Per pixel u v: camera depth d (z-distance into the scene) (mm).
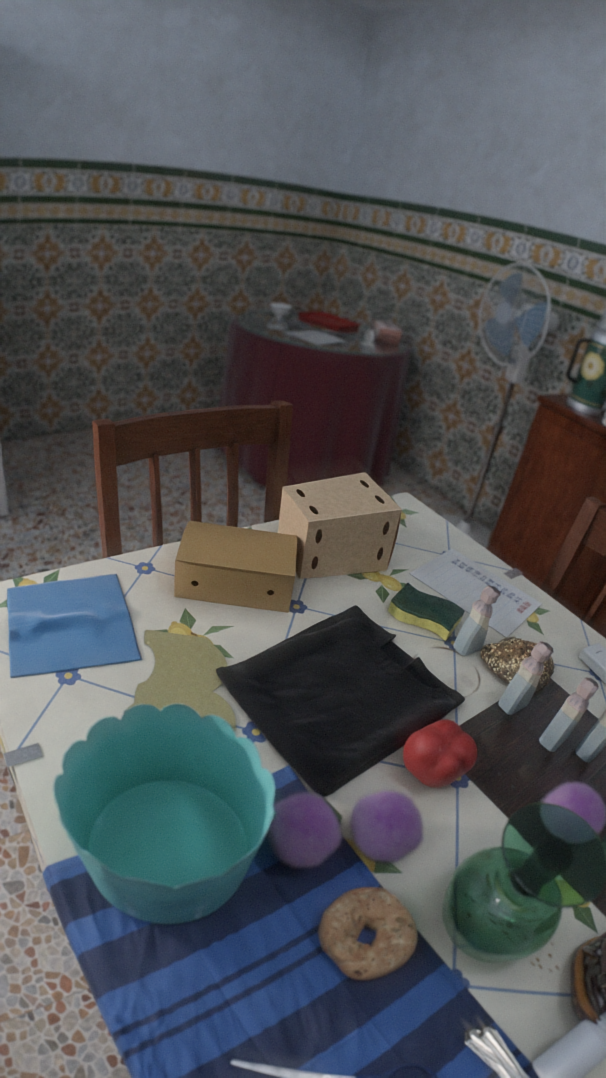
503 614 929
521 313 2009
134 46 2058
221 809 559
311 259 3268
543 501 2028
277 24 2311
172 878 481
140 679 699
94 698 659
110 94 2144
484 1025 381
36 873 1074
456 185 2462
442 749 589
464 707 738
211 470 2840
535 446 2008
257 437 1131
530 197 2162
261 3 2202
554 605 975
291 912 474
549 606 970
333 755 627
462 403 2776
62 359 2765
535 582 2128
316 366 2391
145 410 3219
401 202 2768
